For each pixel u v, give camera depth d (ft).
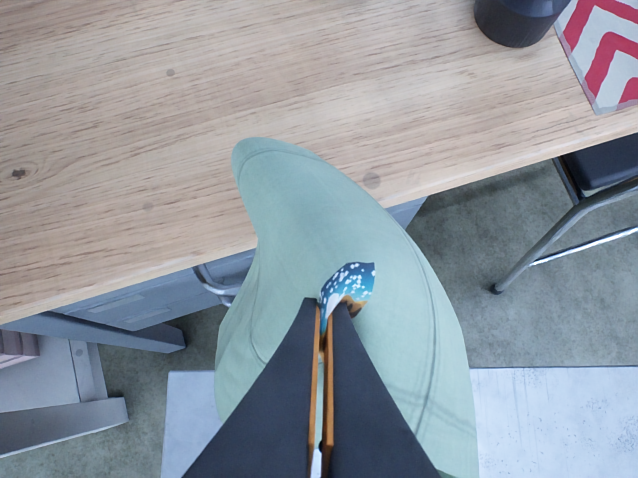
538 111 1.290
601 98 1.308
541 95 1.303
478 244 3.768
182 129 1.222
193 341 3.460
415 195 1.248
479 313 3.623
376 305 0.467
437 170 1.228
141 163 1.191
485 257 3.742
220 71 1.272
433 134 1.255
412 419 0.490
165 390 3.363
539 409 1.451
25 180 1.164
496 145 1.256
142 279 1.168
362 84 1.283
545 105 1.296
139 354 3.417
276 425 0.306
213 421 1.395
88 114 1.219
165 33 1.294
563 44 1.348
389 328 0.478
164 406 3.335
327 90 1.273
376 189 1.206
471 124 1.269
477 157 1.244
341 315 0.439
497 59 1.327
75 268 1.114
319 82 1.278
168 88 1.250
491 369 1.475
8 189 1.156
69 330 1.840
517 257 3.756
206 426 1.390
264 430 0.301
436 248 3.741
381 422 0.318
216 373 0.972
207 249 1.143
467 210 3.839
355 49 1.311
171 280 1.700
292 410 0.320
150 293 1.766
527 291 3.688
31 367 2.989
